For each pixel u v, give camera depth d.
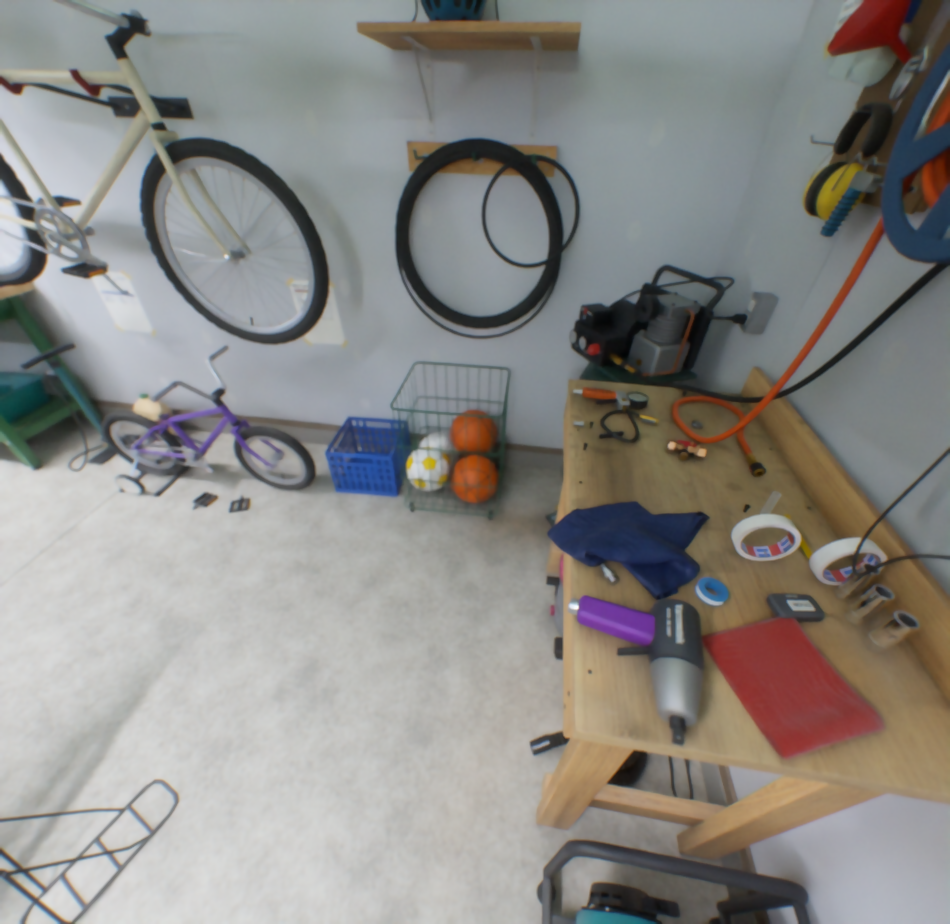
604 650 0.614
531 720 1.346
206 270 1.913
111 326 2.191
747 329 1.213
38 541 1.873
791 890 0.727
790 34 1.193
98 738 1.281
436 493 2.174
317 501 2.109
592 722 0.539
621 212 1.529
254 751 1.263
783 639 0.625
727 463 0.971
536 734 1.315
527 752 1.276
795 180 1.141
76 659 1.467
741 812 0.855
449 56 1.330
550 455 2.279
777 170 1.241
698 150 1.385
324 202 1.657
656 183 1.458
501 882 1.054
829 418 0.906
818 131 1.063
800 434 0.939
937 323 0.684
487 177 1.522
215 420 2.492
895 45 0.746
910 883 0.624
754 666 0.594
